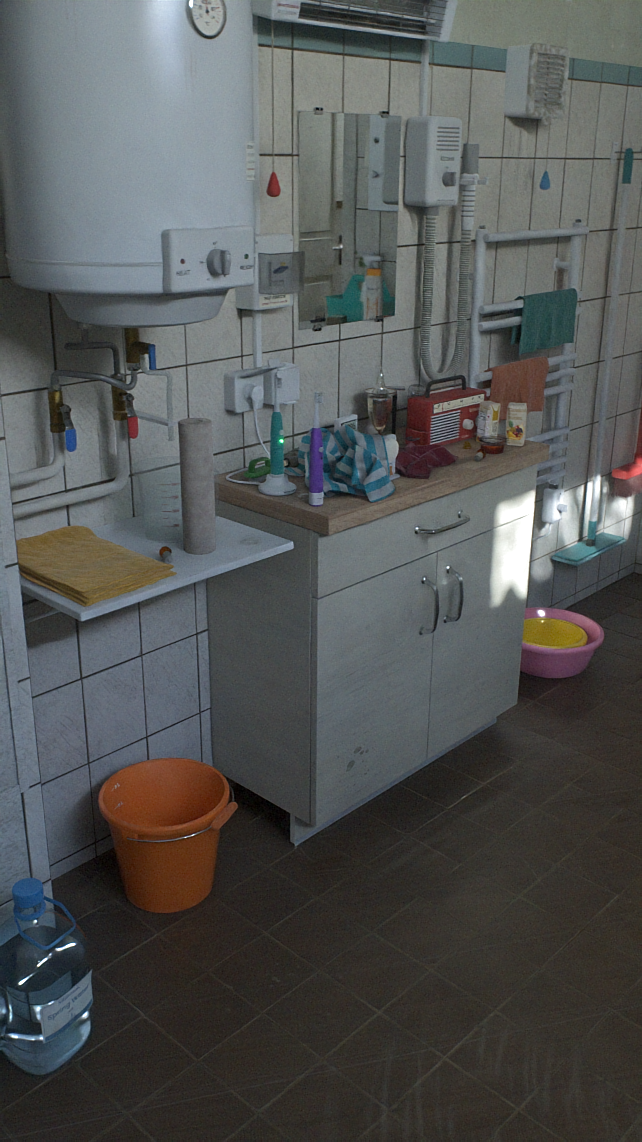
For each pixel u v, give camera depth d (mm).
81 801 2296
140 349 1883
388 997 1986
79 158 1521
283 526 2162
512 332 2908
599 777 2700
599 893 2272
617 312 3442
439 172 2490
